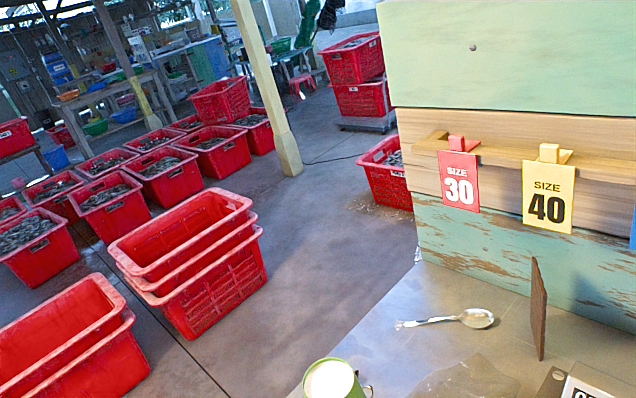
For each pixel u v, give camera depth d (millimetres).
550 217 447
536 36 426
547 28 414
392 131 3512
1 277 3002
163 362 1823
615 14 371
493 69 478
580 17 389
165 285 1709
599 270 507
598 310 536
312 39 6389
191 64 7462
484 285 656
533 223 467
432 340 591
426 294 671
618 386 424
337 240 2293
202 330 1904
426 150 532
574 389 437
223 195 2059
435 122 574
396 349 593
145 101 5010
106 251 2923
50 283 2725
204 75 7655
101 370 1600
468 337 580
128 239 1935
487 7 447
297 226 2539
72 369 1514
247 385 1599
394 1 526
